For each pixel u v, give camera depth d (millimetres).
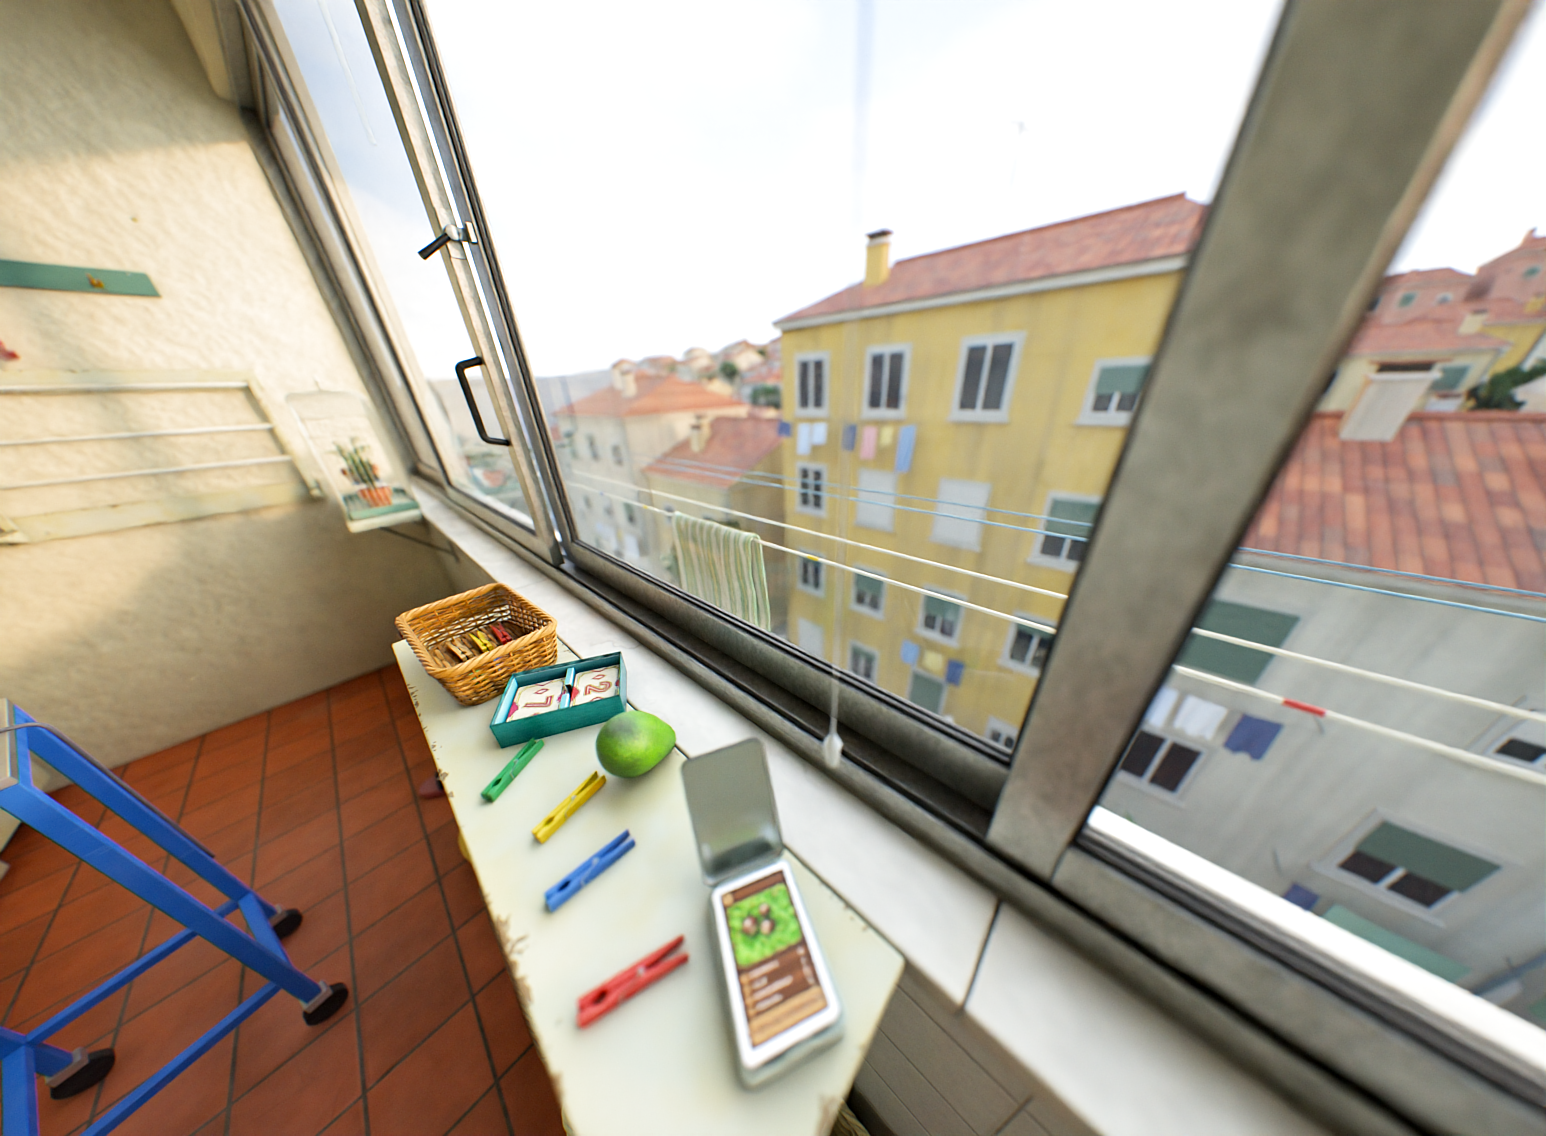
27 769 613
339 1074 870
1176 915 238
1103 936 268
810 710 484
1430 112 109
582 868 337
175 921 1139
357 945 1075
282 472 1741
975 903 314
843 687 423
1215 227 140
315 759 1638
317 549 1884
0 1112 839
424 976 1012
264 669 1870
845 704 431
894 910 312
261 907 1040
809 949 273
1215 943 228
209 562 1668
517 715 492
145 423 1473
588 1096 235
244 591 1759
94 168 1283
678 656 575
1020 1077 248
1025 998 265
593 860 342
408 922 1118
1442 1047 184
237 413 1613
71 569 1449
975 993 269
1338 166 121
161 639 1635
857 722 429
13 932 1129
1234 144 155
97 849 634
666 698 534
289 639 1901
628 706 523
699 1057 247
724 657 584
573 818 388
